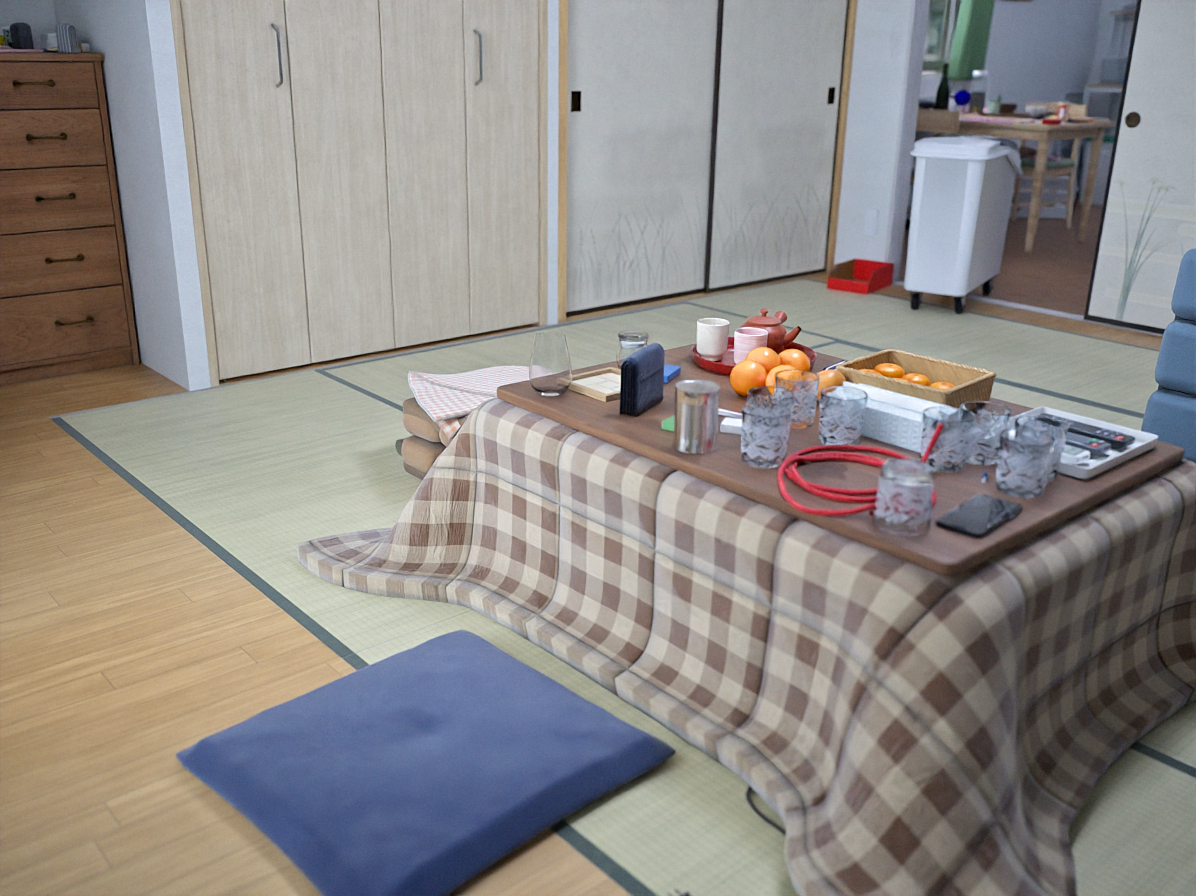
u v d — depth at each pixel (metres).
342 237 3.780
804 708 1.682
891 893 1.395
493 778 1.605
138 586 2.284
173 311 3.518
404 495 2.765
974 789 1.428
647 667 1.914
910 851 1.417
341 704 1.779
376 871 1.439
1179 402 2.645
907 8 4.993
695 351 2.469
